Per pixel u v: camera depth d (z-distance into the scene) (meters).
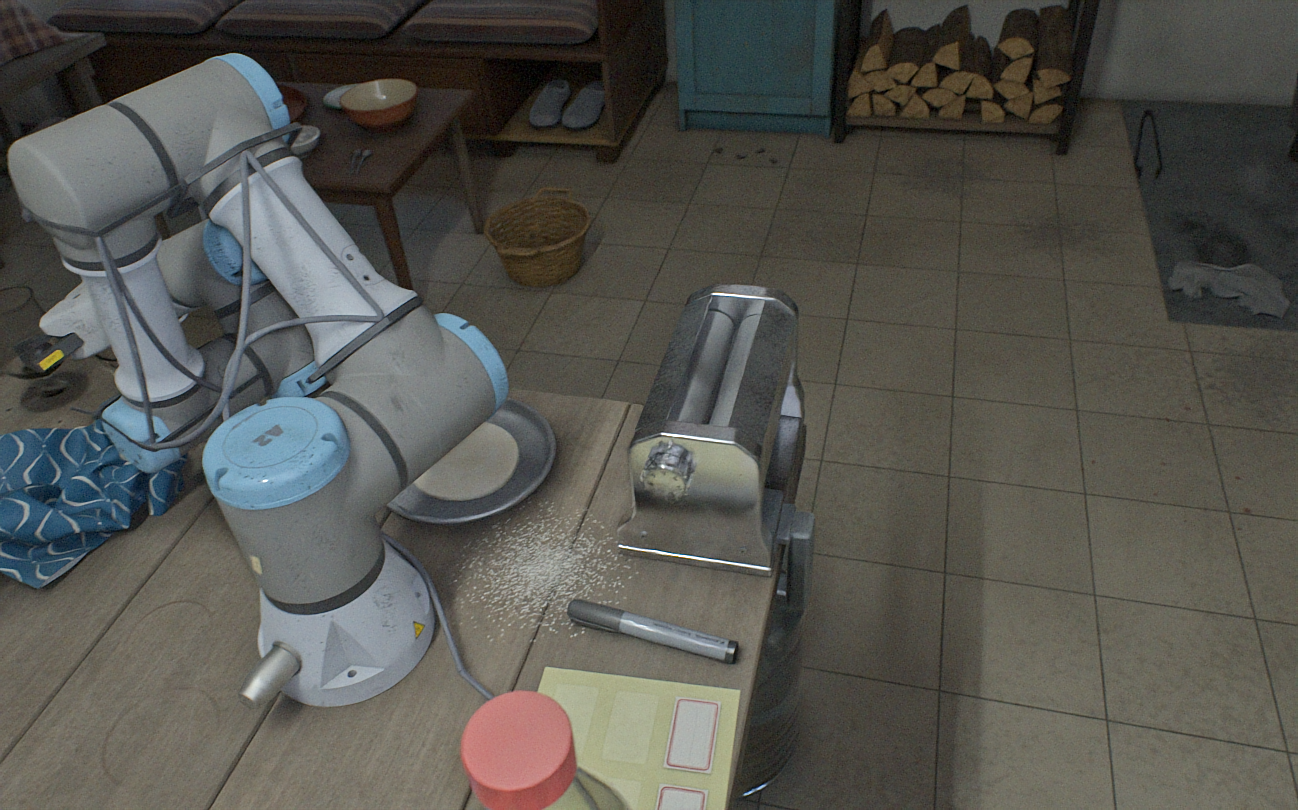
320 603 0.686
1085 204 2.735
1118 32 3.094
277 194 0.677
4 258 2.915
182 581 0.831
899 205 2.798
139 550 0.862
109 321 0.708
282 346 0.836
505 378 0.758
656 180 3.007
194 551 0.856
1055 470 1.974
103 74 3.340
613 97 2.951
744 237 2.723
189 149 0.667
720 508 0.754
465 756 0.389
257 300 0.829
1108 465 1.975
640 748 0.685
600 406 0.967
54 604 0.822
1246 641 1.648
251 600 0.810
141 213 0.661
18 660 0.780
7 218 3.109
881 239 2.668
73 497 0.874
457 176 3.116
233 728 0.720
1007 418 2.099
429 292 2.619
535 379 2.307
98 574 0.844
